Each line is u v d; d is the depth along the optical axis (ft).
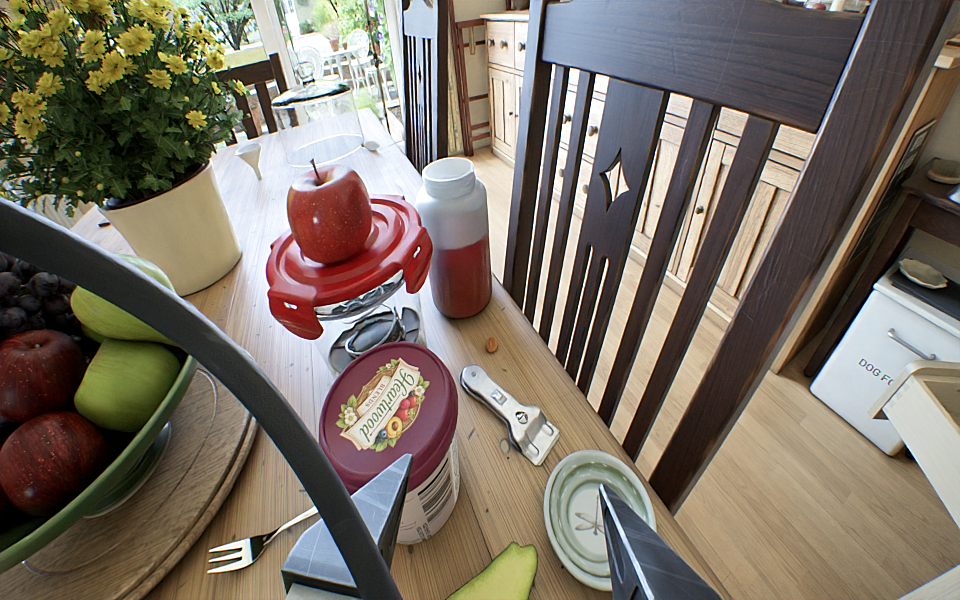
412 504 0.775
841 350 3.407
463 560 0.890
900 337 2.886
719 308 4.635
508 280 2.051
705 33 0.819
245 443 1.110
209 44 1.736
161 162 1.475
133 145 1.509
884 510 2.855
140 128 1.437
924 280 2.868
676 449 1.094
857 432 3.418
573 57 1.275
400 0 3.422
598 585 0.760
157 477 1.013
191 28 1.475
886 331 2.984
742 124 3.710
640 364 4.418
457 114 9.596
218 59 1.544
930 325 2.655
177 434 1.125
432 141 3.275
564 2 1.271
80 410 0.820
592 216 1.359
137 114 1.416
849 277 3.853
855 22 0.556
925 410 1.888
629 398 4.080
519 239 1.893
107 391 0.832
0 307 0.793
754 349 0.822
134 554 0.850
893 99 0.521
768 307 0.777
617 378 1.376
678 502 1.153
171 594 0.854
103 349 0.859
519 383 1.283
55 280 0.858
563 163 7.182
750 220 3.919
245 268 2.044
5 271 0.800
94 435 0.814
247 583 0.873
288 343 1.540
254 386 0.200
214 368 0.192
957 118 2.869
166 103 1.371
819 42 0.613
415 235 1.069
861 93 0.560
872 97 0.547
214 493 0.987
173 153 1.640
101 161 1.285
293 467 0.202
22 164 1.169
